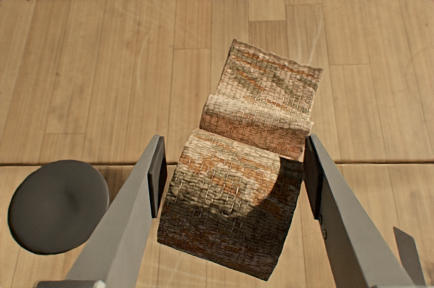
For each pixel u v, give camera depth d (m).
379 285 0.103
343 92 0.439
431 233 0.373
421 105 0.428
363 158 0.407
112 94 0.453
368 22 0.476
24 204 0.402
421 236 0.373
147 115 0.440
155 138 0.188
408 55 0.454
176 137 0.427
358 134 0.418
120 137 0.431
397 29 0.470
